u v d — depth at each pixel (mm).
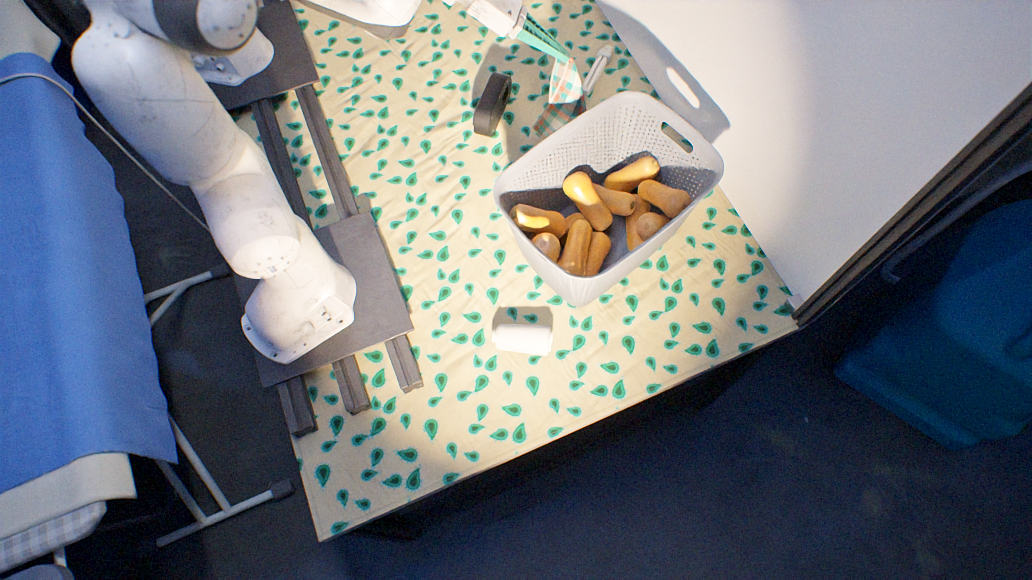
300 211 1264
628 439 1839
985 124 713
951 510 1759
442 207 1316
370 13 896
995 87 685
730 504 1763
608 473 1798
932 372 1599
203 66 1391
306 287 1041
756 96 1097
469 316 1211
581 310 1217
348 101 1437
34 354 1003
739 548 1715
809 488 1783
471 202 1322
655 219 1165
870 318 1894
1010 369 1419
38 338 1013
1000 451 1829
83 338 1025
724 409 1878
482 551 1709
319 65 1483
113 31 599
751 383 1913
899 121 826
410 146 1383
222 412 1869
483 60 1492
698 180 1171
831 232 1045
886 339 1670
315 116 1368
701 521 1744
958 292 1444
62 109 1272
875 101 851
